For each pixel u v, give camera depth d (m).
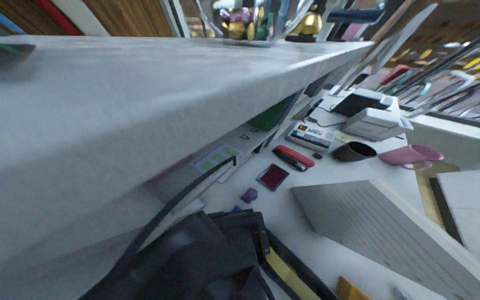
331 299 0.148
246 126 0.255
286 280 0.146
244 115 0.054
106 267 0.099
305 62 0.068
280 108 0.193
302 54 0.090
